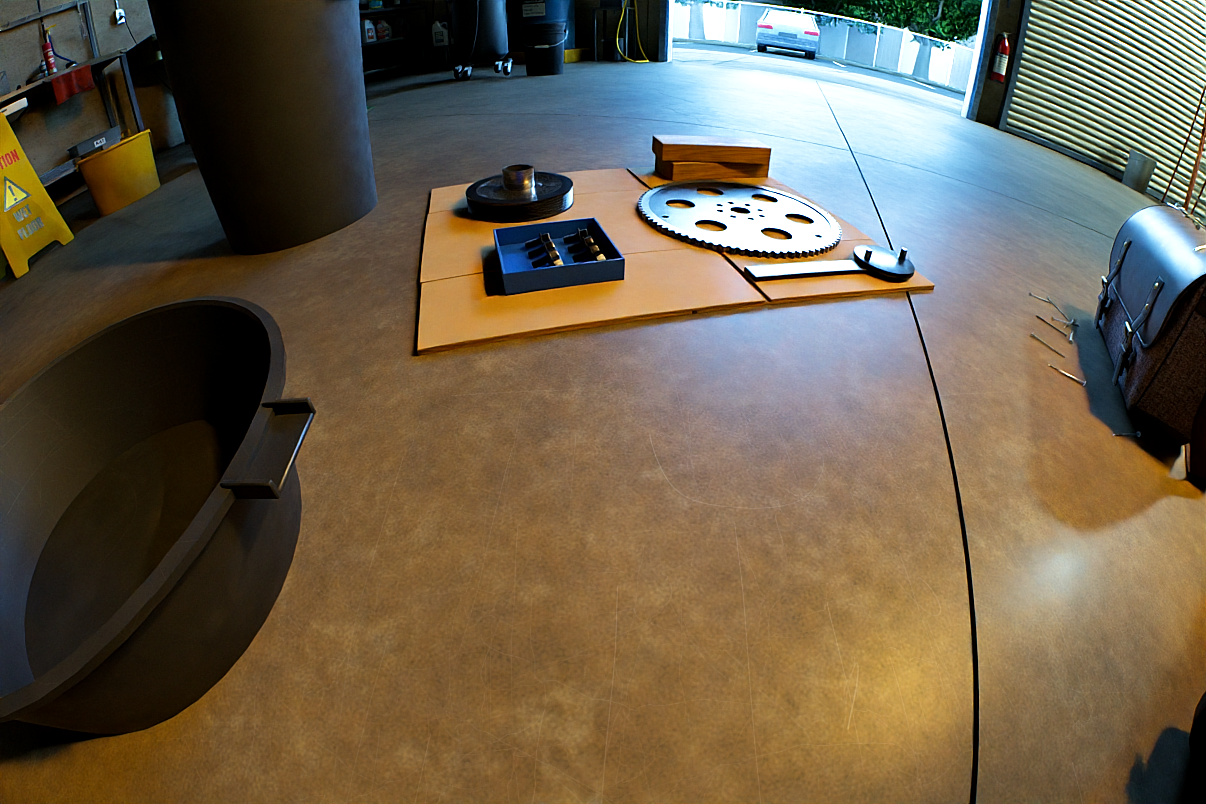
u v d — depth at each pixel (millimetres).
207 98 549
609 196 864
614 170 999
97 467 372
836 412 447
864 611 298
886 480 383
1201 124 2083
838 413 446
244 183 667
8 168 851
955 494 367
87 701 152
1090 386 481
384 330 555
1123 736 184
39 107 1686
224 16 468
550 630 298
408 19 4701
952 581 307
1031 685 235
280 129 635
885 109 2634
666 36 4127
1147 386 398
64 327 639
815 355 514
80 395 349
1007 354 528
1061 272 771
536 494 380
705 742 243
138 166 1367
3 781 133
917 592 304
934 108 3629
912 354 520
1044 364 515
